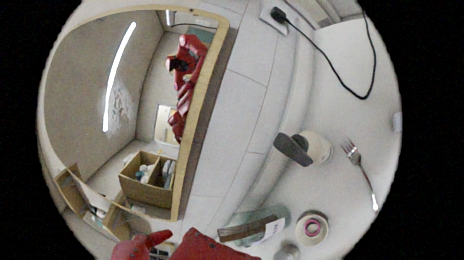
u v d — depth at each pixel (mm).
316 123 198
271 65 198
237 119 207
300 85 209
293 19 179
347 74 109
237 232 166
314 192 146
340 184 95
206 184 227
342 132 125
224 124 203
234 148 220
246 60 184
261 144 235
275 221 153
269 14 157
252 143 228
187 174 210
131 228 219
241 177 245
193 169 211
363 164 59
